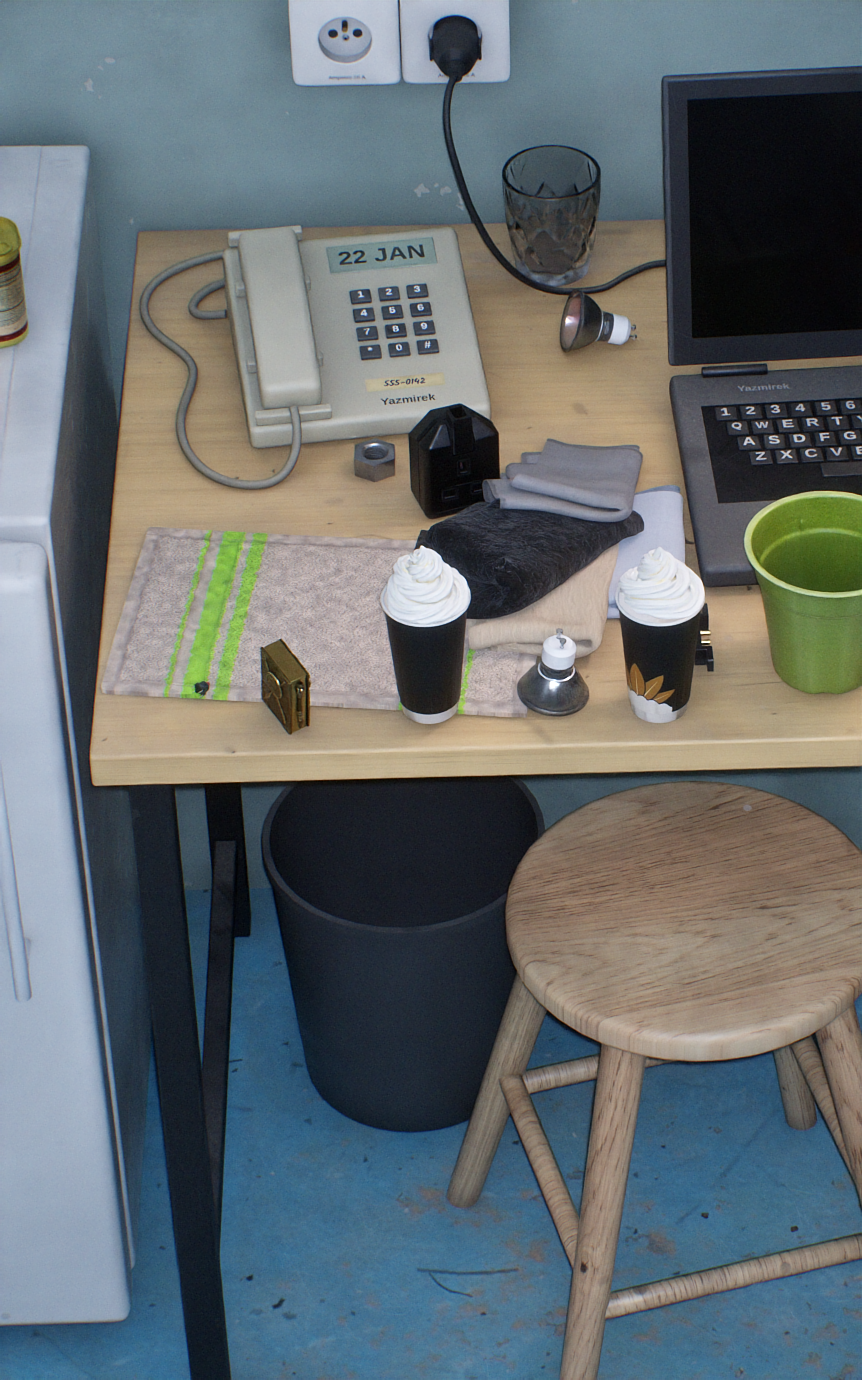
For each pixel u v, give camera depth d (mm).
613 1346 3358
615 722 2824
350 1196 3485
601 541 2923
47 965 3050
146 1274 3417
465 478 2981
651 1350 3354
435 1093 3506
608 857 3160
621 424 3088
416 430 2976
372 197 3285
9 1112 3151
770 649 2885
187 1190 3136
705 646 2861
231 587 2931
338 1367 3340
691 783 3222
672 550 2946
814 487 2989
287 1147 3528
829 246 3064
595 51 3204
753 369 3093
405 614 2744
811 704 2839
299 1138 3537
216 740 2810
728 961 3072
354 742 2808
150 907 2939
